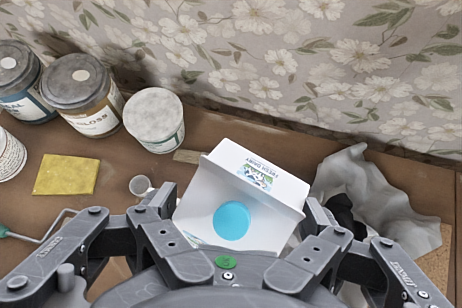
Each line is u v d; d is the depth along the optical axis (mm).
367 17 374
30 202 558
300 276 92
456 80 425
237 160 181
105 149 597
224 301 55
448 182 567
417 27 367
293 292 85
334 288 130
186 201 169
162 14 467
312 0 374
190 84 627
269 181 176
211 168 161
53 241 110
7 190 567
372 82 475
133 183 559
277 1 389
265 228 162
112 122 577
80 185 562
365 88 492
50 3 516
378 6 357
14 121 621
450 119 502
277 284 88
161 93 550
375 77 463
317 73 491
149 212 139
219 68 551
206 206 167
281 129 610
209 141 601
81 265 114
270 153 591
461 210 548
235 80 571
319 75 494
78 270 112
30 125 618
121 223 137
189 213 169
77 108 496
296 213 149
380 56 424
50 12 538
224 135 606
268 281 89
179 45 523
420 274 112
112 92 542
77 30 565
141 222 130
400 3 346
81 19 532
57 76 513
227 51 503
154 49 553
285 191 174
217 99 652
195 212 169
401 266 116
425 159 638
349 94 516
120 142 602
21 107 556
